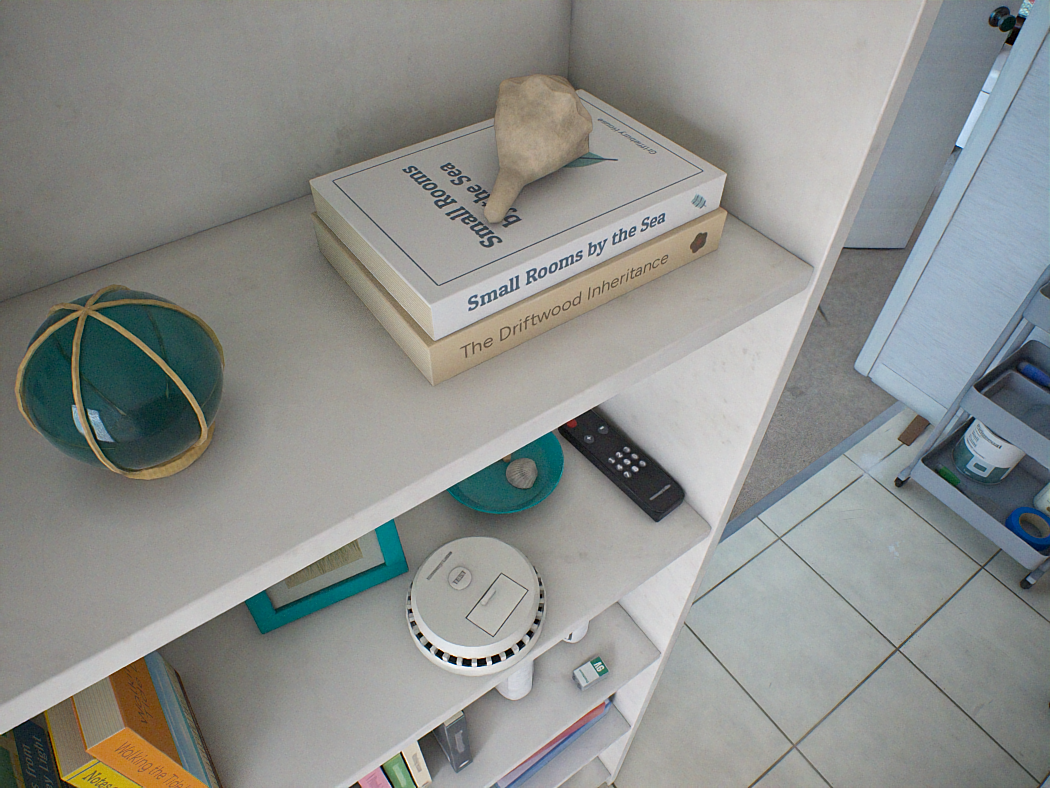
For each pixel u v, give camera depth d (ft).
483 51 1.829
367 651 2.146
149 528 1.132
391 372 1.370
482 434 1.269
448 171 1.502
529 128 1.351
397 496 1.186
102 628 1.018
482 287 1.264
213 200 1.653
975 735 5.440
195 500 1.169
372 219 1.381
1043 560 5.893
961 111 8.175
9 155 1.348
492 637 2.053
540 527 2.446
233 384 1.346
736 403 2.053
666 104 1.769
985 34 7.510
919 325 7.243
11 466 1.211
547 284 1.372
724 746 5.394
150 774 1.546
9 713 0.956
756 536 6.645
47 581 1.067
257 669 2.104
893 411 7.695
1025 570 6.410
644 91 1.812
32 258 1.492
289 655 2.134
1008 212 6.030
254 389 1.338
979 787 5.188
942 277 6.804
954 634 5.999
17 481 1.190
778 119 1.514
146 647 1.044
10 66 1.260
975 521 6.275
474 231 1.356
